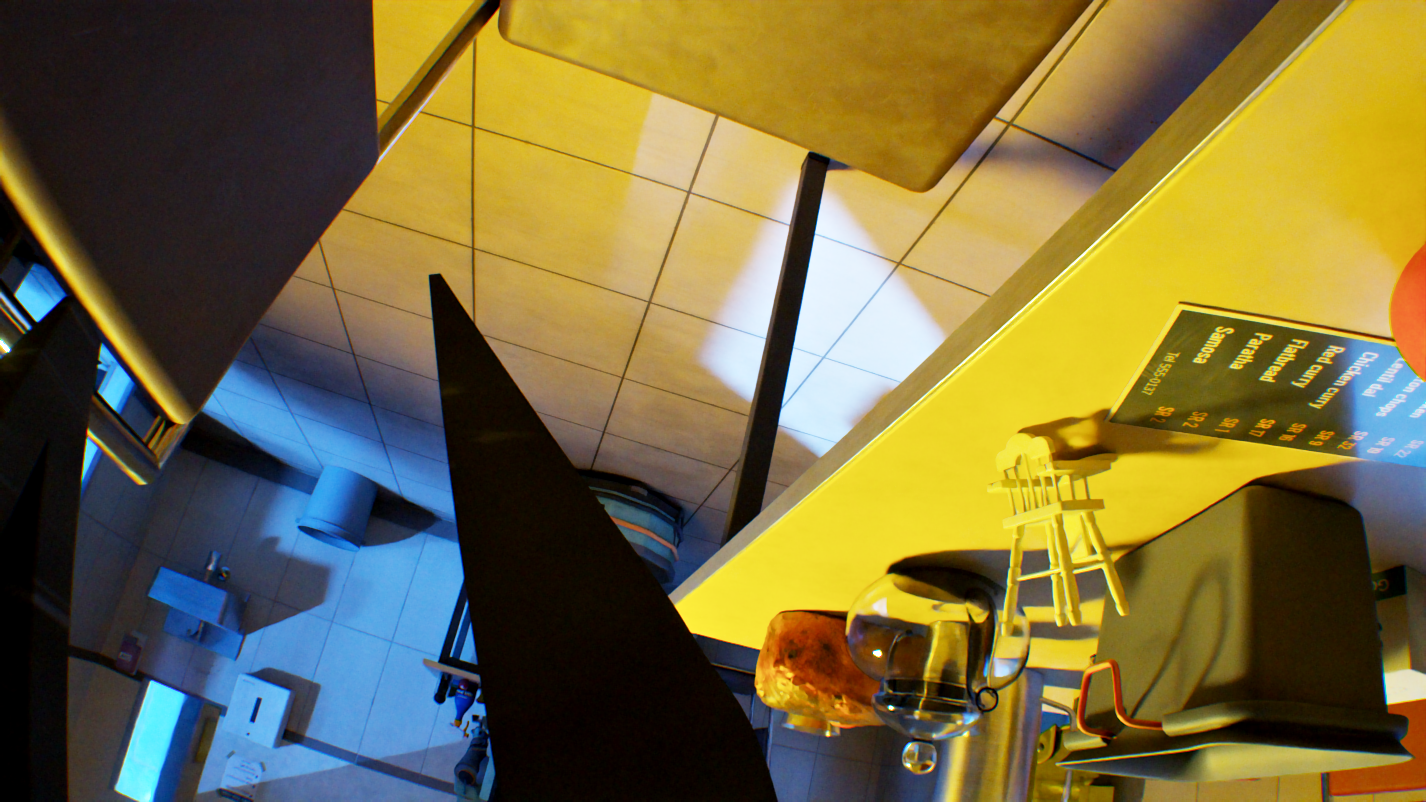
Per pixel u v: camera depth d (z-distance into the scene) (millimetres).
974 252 1432
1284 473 375
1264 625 343
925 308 1614
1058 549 365
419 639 3710
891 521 545
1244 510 381
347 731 3456
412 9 1197
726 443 2404
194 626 3449
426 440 2995
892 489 497
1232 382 317
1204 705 357
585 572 75
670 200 1499
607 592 74
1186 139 229
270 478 3835
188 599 3193
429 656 3689
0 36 178
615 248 1669
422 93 561
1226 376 314
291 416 3155
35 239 246
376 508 3909
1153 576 459
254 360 2702
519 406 88
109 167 259
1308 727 309
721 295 1737
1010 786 806
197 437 3817
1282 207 230
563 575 74
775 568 701
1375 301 252
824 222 1458
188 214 327
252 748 3312
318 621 3625
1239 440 355
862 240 1478
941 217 1374
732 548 716
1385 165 202
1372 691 325
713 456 2510
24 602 81
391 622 3709
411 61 1302
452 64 584
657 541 2812
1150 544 474
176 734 3234
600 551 77
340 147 447
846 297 1644
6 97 192
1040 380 355
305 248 467
